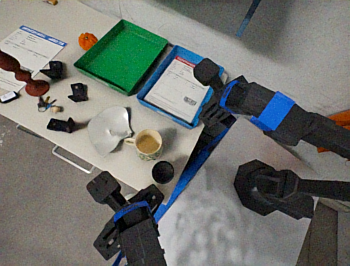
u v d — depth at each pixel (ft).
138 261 0.638
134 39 2.513
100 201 0.903
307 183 1.483
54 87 2.020
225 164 2.176
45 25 2.379
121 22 2.473
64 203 4.061
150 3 2.304
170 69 2.359
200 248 1.763
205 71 1.117
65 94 2.005
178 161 1.884
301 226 2.005
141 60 2.371
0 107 1.833
